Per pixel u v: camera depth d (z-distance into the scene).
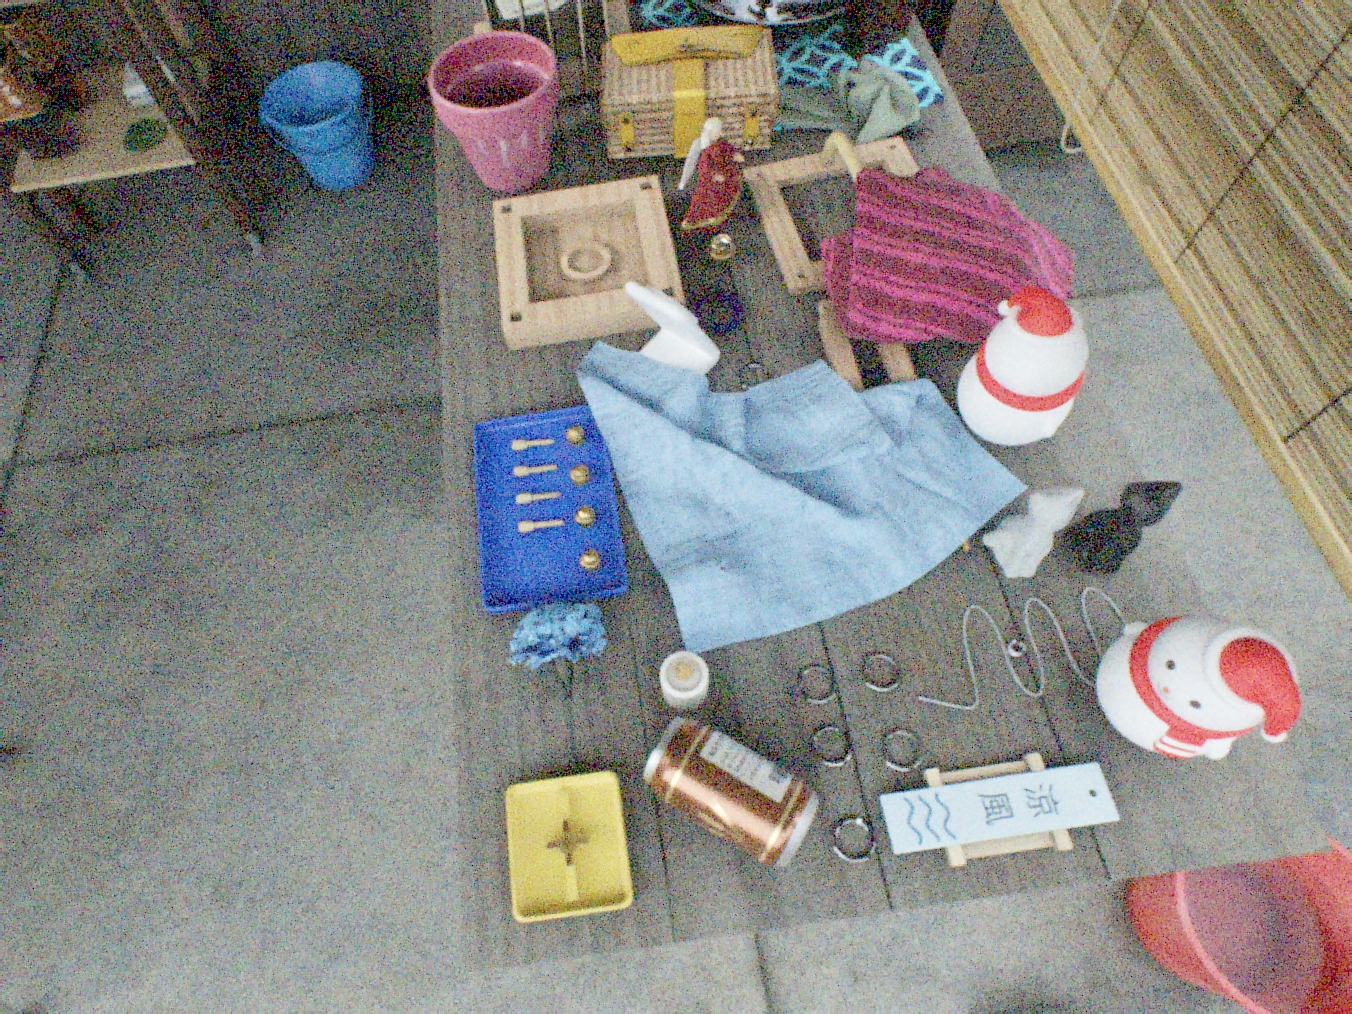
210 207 2.188
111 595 1.672
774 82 0.884
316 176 2.134
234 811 1.450
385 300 1.977
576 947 0.593
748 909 0.595
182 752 1.507
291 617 1.614
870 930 1.280
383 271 2.022
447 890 1.360
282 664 1.570
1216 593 1.476
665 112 0.903
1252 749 0.615
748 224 0.904
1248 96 0.548
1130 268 1.828
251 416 1.852
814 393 0.784
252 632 1.606
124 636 1.626
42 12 1.935
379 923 1.346
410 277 2.005
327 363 1.903
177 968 1.341
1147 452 1.617
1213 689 0.513
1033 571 0.683
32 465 1.842
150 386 1.919
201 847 1.426
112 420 1.882
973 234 0.764
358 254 2.057
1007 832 0.593
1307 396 0.539
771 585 0.704
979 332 0.750
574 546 0.737
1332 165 0.495
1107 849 0.592
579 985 1.280
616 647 0.695
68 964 1.358
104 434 1.865
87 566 1.708
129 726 1.539
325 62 2.070
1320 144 0.501
